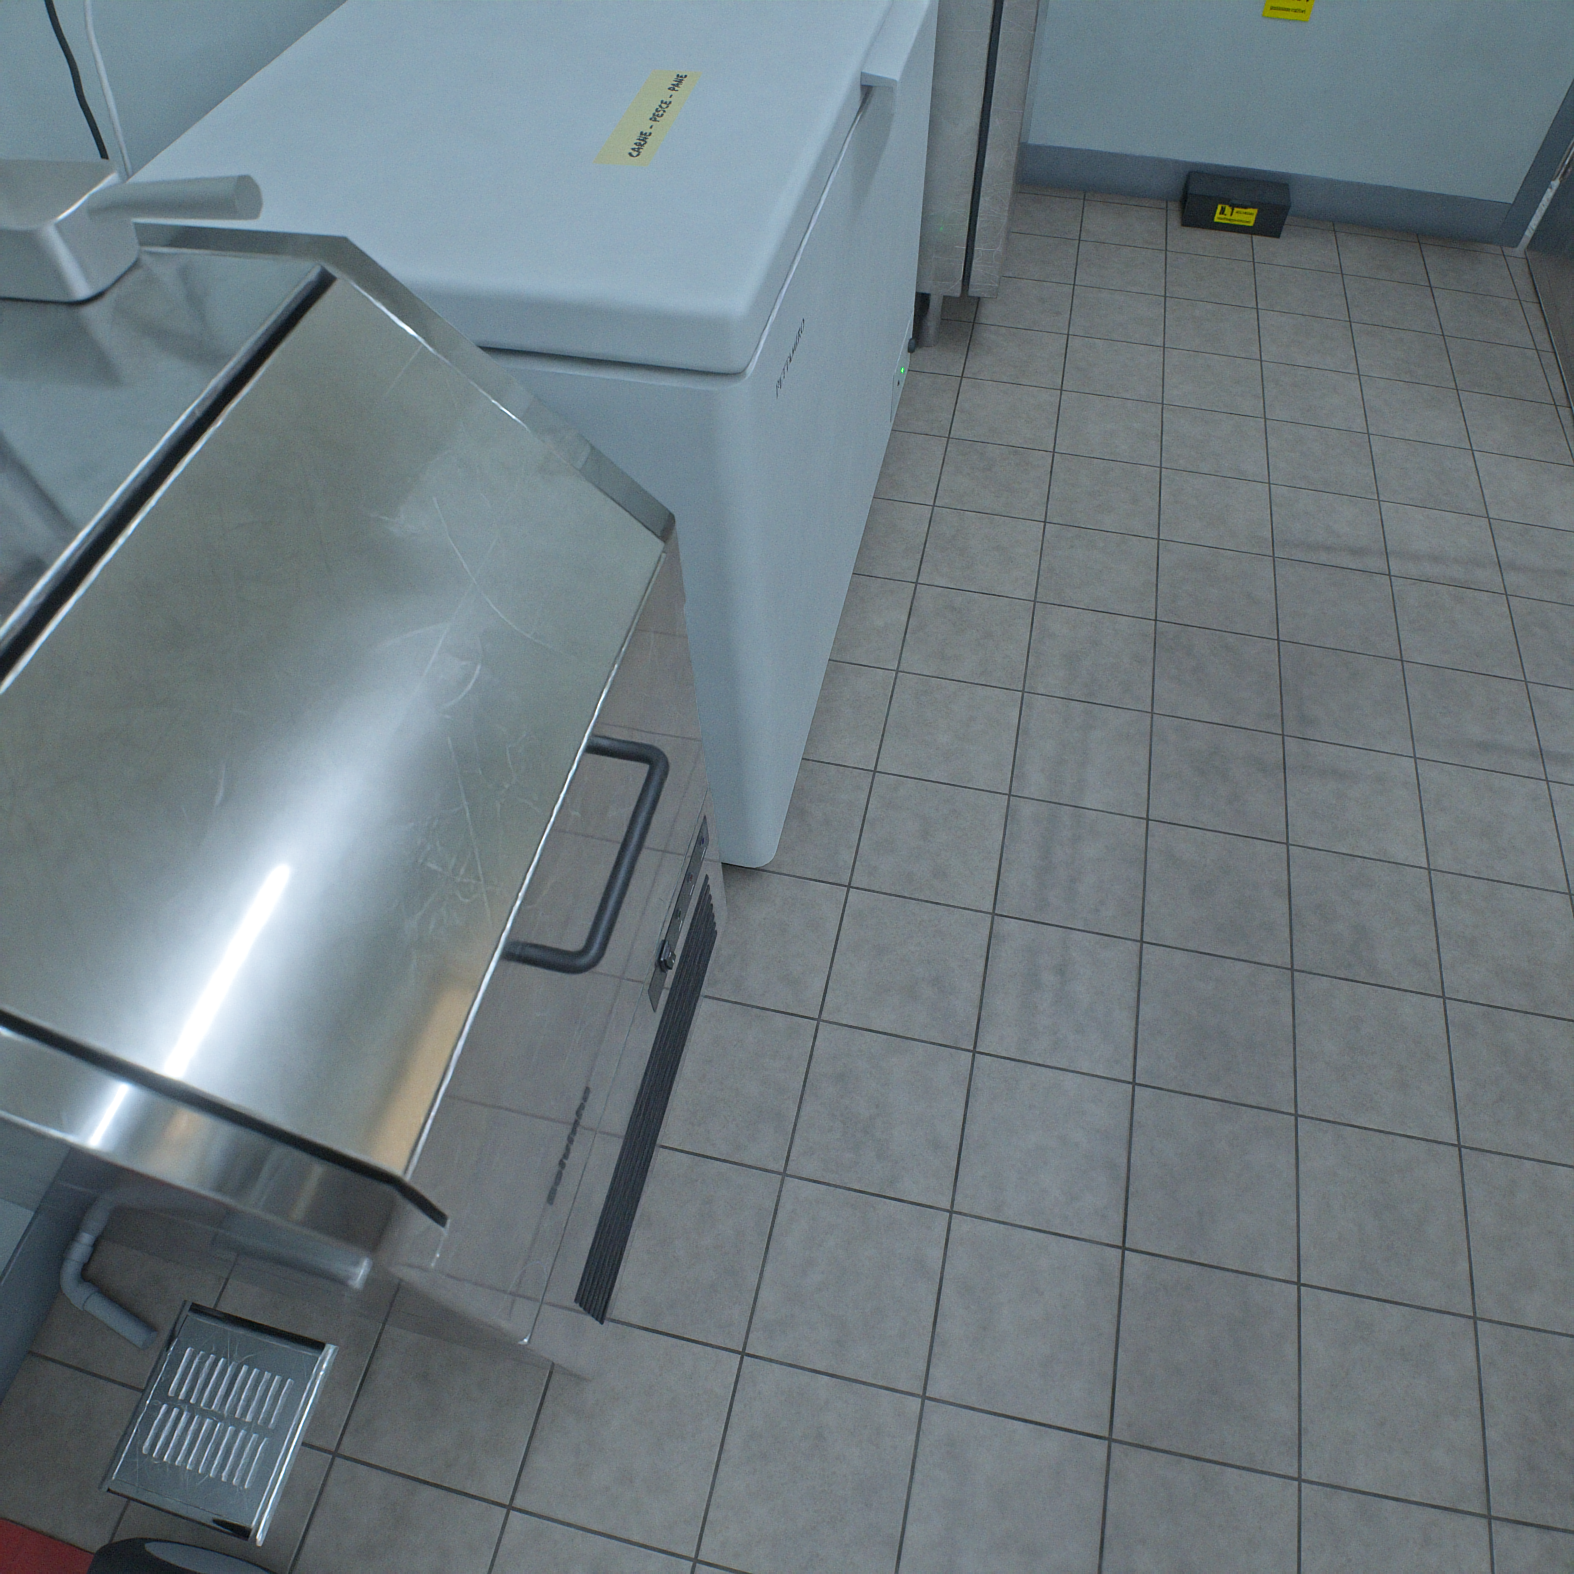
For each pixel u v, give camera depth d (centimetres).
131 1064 45.4
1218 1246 119.8
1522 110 218.8
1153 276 233.5
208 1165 46.9
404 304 67.7
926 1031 135.2
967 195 187.6
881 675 168.5
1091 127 244.0
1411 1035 133.5
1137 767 157.8
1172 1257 119.2
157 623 51.1
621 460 89.9
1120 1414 110.4
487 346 83.6
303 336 61.1
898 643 172.3
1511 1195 121.9
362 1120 51.5
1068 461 197.4
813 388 110.6
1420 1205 121.6
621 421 86.4
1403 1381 111.2
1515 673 167.2
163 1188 47.6
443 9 111.0
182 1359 113.8
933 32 154.7
